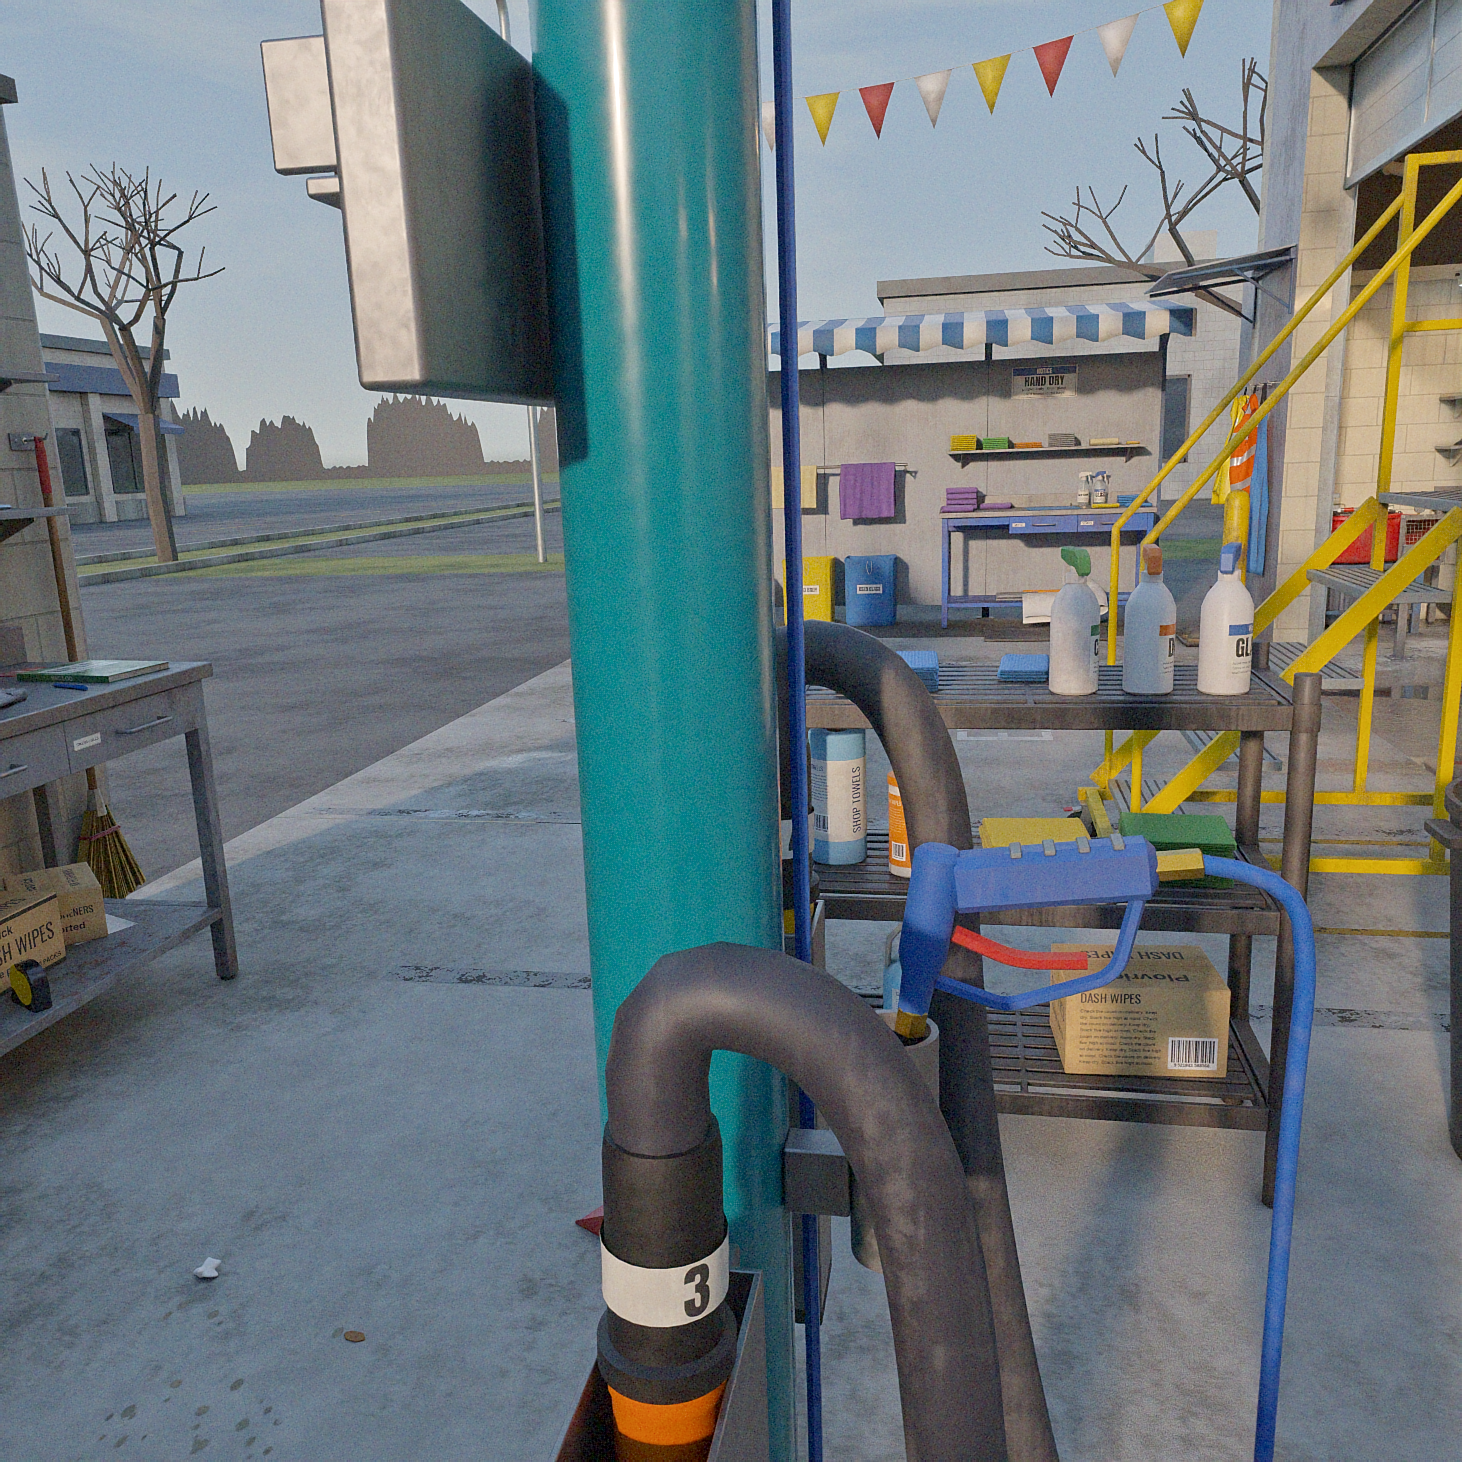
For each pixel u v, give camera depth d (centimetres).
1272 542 784.1
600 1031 67.9
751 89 57.9
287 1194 246.1
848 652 79.4
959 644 894.0
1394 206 381.8
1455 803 230.7
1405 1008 308.2
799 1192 69.7
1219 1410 183.8
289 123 51.1
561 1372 195.6
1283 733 593.4
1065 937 358.7
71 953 315.8
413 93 47.6
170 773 593.9
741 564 61.0
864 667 79.3
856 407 1004.2
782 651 80.0
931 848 64.8
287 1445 183.6
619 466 58.8
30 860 353.4
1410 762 534.0
